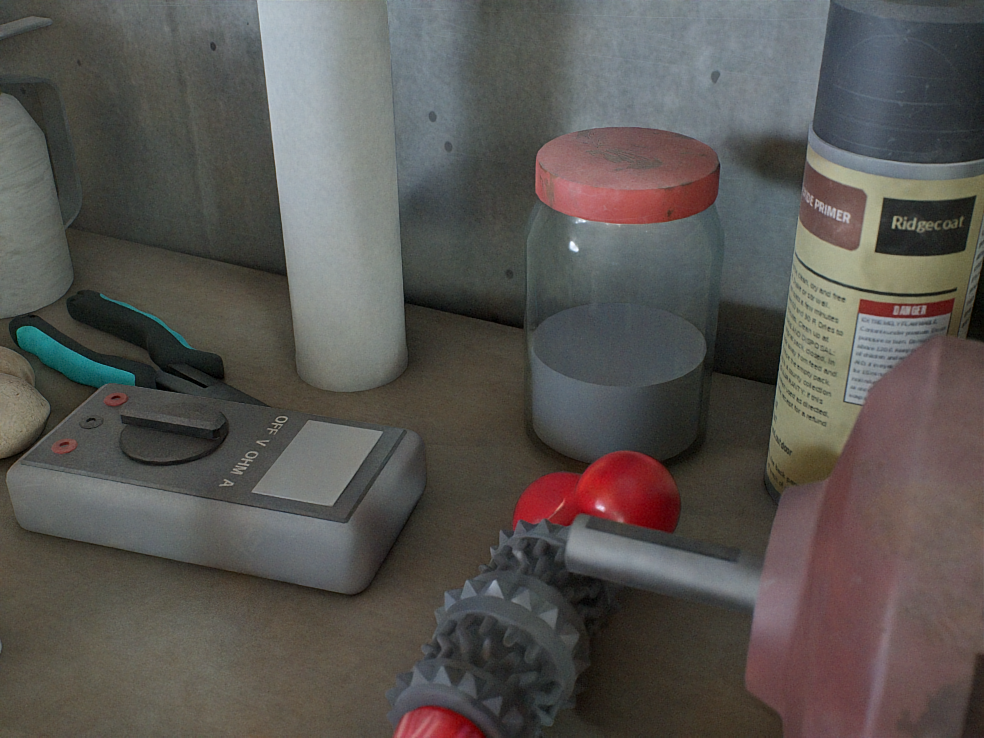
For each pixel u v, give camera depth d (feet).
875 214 1.268
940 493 0.745
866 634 0.739
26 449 1.675
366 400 1.778
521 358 1.884
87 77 2.200
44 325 1.891
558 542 1.223
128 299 2.092
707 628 1.333
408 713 1.061
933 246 1.272
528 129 1.818
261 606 1.377
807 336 1.394
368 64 1.576
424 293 2.063
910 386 0.830
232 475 1.423
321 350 1.775
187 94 2.105
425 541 1.478
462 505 1.543
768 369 1.817
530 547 1.243
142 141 2.210
